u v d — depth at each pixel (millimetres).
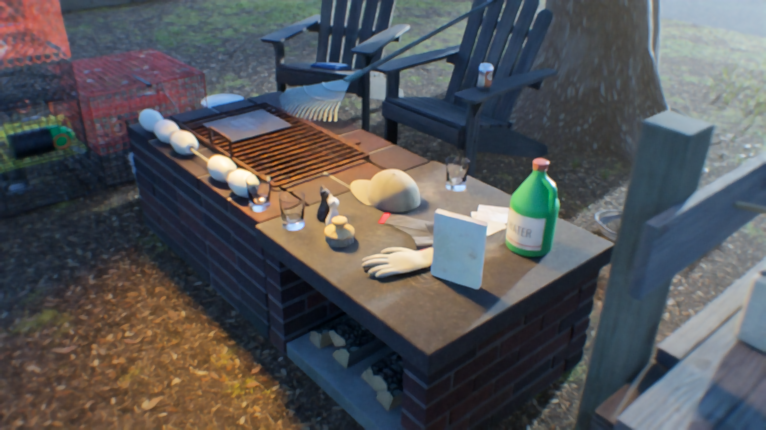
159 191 2844
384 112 3652
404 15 7128
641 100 4088
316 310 2377
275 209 2271
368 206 2296
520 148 3739
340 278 1913
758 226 3262
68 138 3203
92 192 3413
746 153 4052
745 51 6154
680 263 1141
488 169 3766
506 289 1884
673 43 6350
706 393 1181
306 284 2296
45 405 2131
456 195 2383
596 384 1322
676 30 6814
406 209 2270
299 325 2348
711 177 3741
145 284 2721
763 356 1271
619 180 3680
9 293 2647
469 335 1721
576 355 2311
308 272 1981
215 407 2140
